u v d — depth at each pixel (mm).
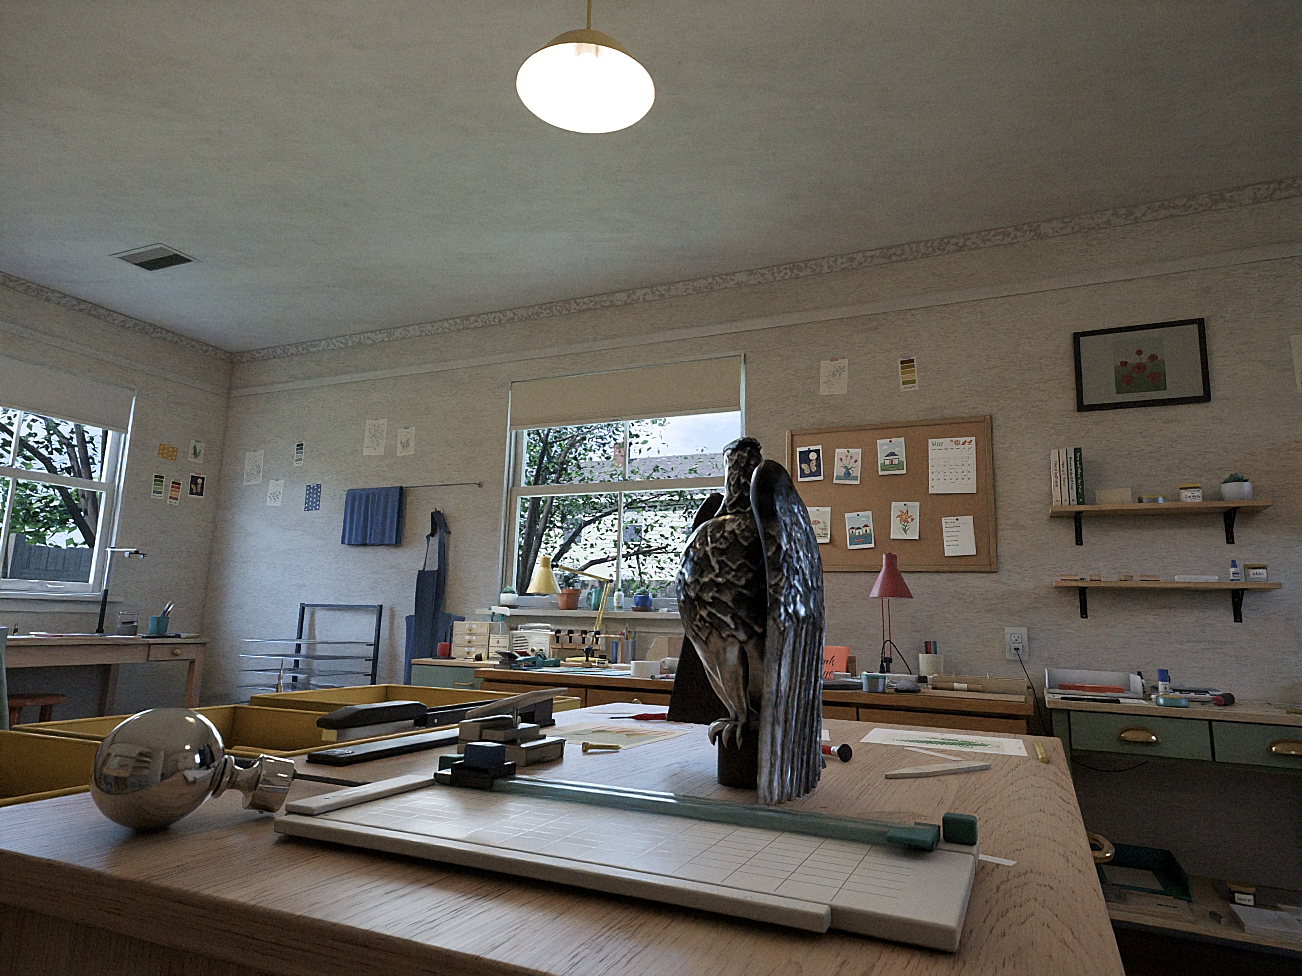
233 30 2256
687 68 2340
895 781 715
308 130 2698
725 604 653
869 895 369
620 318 3938
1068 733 2352
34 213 3342
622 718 1100
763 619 651
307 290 4019
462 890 396
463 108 2553
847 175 2862
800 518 614
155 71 2439
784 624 573
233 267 3783
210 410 4927
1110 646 2859
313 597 4480
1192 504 2691
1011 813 605
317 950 350
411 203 3144
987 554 3061
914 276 3364
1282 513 2720
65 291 4145
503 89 2456
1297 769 2135
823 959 327
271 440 4827
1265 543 2726
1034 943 353
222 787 512
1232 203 2917
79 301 4241
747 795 635
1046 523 3006
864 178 2879
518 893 393
